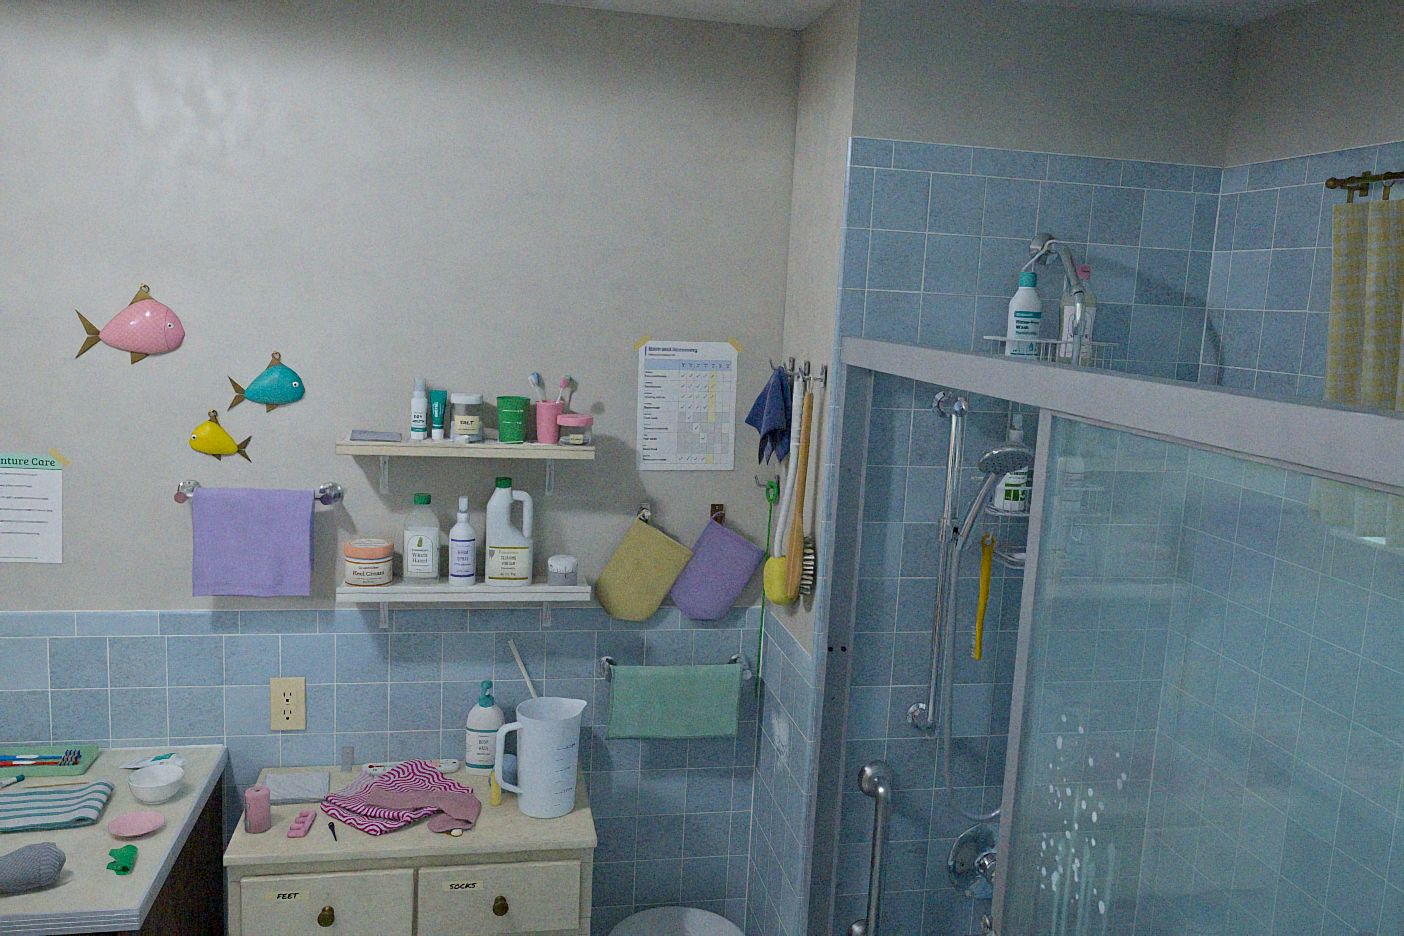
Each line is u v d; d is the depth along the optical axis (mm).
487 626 2374
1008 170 2054
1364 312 1735
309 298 2204
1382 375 1688
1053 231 2091
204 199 2138
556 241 2283
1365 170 1796
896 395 2079
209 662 2270
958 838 2251
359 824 2073
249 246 2167
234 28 2102
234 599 2266
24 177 2071
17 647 2192
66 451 2159
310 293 2203
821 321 2140
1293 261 1951
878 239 2025
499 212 2251
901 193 2020
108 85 2075
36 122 2061
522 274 2279
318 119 2157
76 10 2045
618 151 2280
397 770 2309
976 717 2220
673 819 2530
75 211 2097
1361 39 1816
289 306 2199
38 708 2218
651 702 2390
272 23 2114
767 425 2260
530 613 2389
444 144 2210
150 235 2129
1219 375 2140
